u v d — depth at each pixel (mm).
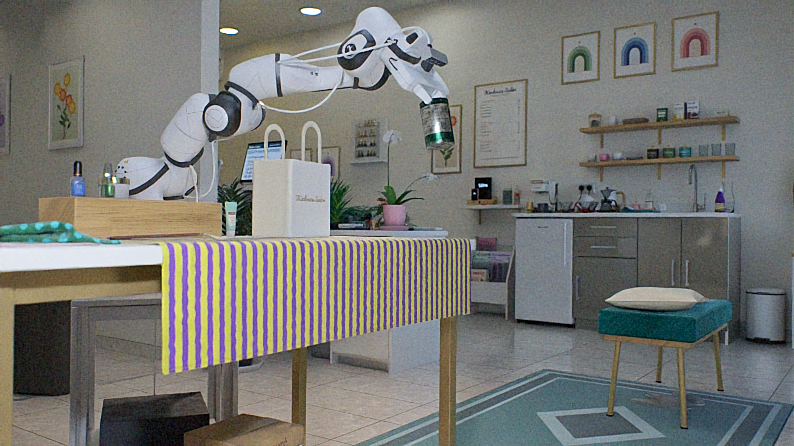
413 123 6709
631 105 5456
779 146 4841
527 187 5982
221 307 1120
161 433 1859
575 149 5727
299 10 6827
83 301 1717
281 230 1907
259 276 1189
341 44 1702
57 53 4599
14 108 4950
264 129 7962
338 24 7300
